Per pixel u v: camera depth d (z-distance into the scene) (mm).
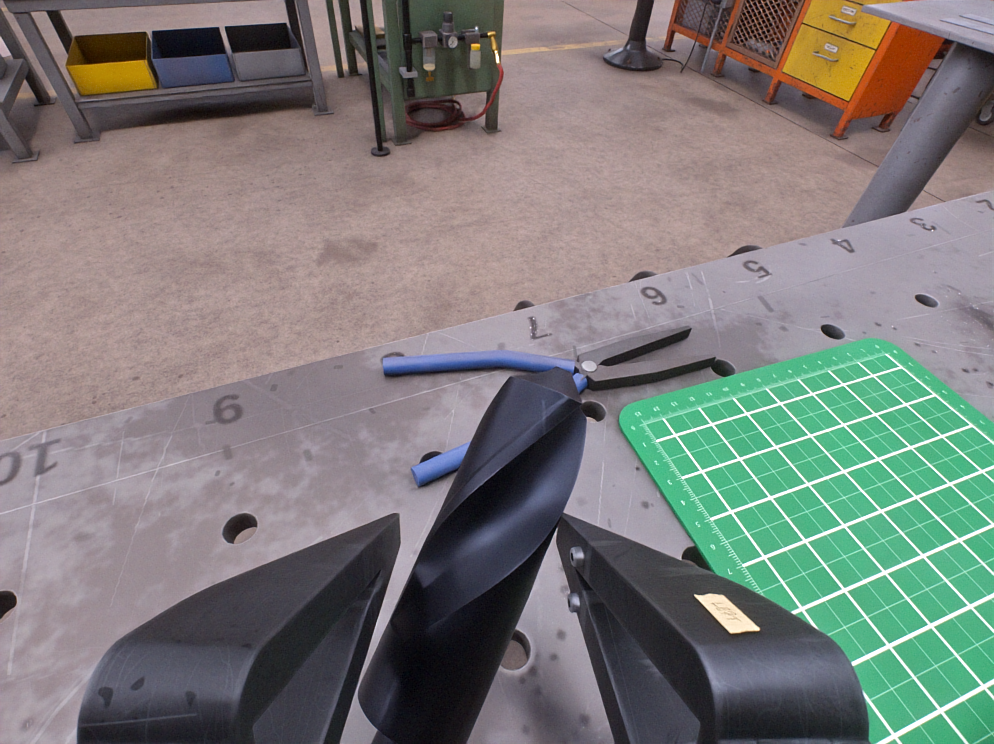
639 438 291
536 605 230
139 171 2191
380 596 123
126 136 2404
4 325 1541
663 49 3646
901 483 278
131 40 2571
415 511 258
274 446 280
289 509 256
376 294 1711
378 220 2013
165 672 64
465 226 2011
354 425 292
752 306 379
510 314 362
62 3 2023
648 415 303
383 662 120
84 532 244
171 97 2384
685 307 375
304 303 1666
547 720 201
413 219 2029
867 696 209
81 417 1330
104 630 216
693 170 2415
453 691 115
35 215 1937
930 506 270
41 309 1595
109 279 1705
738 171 2428
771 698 63
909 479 280
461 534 125
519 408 123
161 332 1550
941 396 323
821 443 294
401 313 1653
